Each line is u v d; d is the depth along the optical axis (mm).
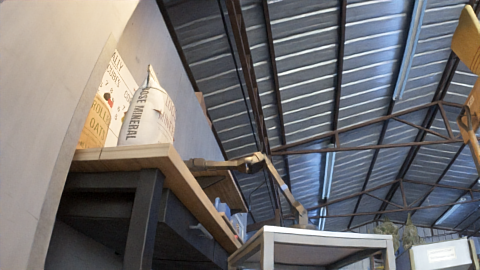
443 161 7435
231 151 5735
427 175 8210
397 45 4394
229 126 5141
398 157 7603
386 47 4399
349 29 3978
